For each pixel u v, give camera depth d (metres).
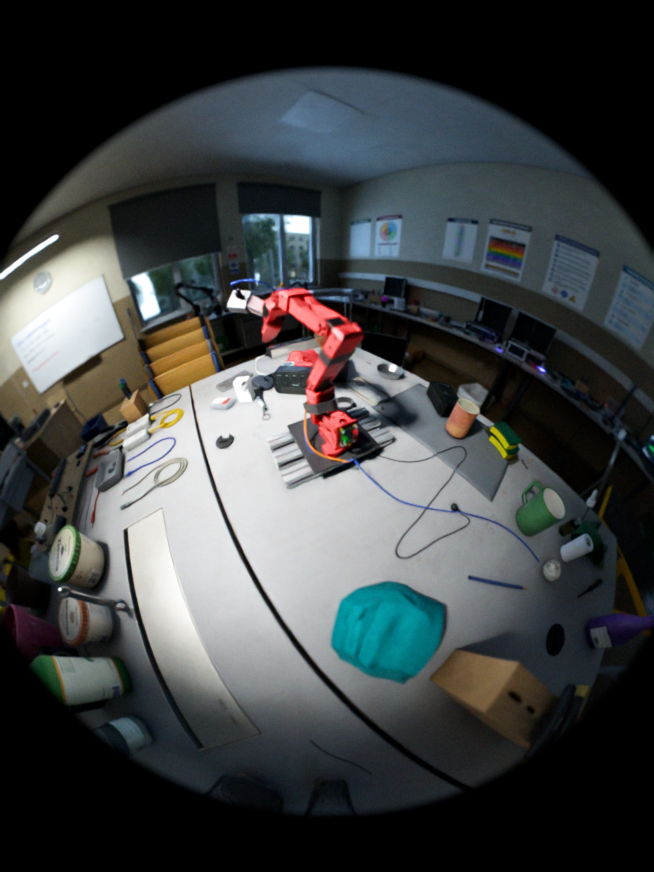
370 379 0.701
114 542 0.257
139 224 0.839
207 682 0.129
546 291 0.950
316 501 0.372
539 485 0.281
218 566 0.273
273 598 0.247
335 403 0.381
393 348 1.872
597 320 0.615
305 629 0.215
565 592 0.167
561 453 1.270
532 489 0.361
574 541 0.204
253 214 1.618
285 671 0.165
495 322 1.514
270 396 0.622
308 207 1.892
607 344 0.618
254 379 0.640
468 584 0.244
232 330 2.766
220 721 0.083
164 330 0.624
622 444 0.482
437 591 0.245
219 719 0.085
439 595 0.240
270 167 1.032
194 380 0.770
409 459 0.444
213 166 0.710
